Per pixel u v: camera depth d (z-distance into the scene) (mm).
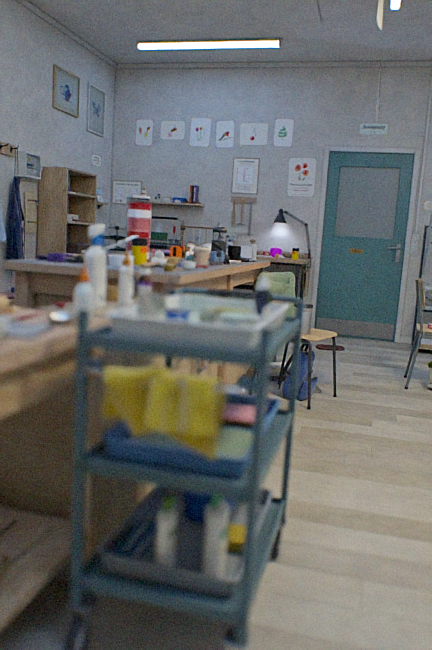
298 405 3772
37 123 5473
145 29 5667
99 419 1664
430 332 4330
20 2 5011
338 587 1798
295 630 1585
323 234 6561
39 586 1429
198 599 1372
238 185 6723
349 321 6609
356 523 2221
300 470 2704
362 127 6306
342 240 6517
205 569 1436
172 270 2254
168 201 6848
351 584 1818
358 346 6105
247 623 1310
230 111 6646
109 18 5426
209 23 5398
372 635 1583
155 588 1404
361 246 6473
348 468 2764
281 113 6505
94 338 1319
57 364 1440
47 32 5477
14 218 5037
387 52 5880
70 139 6086
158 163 6938
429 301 6361
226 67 6594
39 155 5396
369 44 5681
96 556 1511
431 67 6060
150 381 1242
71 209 6156
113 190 7118
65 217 5532
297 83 6421
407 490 2553
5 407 1242
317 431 3278
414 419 3624
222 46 5818
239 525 1658
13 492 1880
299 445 3035
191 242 6539
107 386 1247
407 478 2687
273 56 6259
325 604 1708
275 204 6651
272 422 1774
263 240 6738
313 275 6644
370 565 1933
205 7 5021
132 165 7023
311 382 3885
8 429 1854
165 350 1279
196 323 1299
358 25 5204
